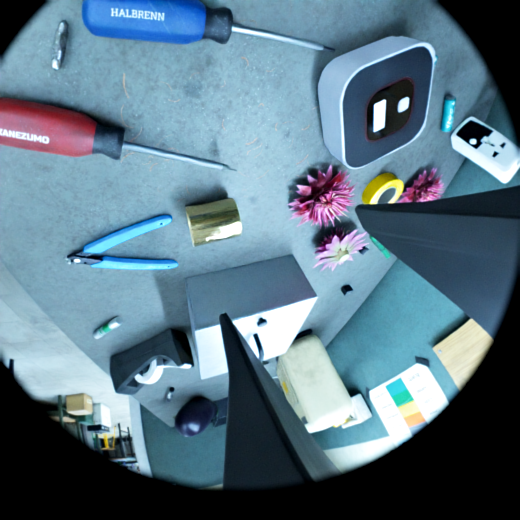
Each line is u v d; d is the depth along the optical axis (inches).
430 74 7.86
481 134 11.44
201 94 7.58
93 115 6.92
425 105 8.74
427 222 2.98
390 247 3.83
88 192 8.42
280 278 13.83
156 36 5.52
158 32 5.38
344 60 7.57
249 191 10.80
